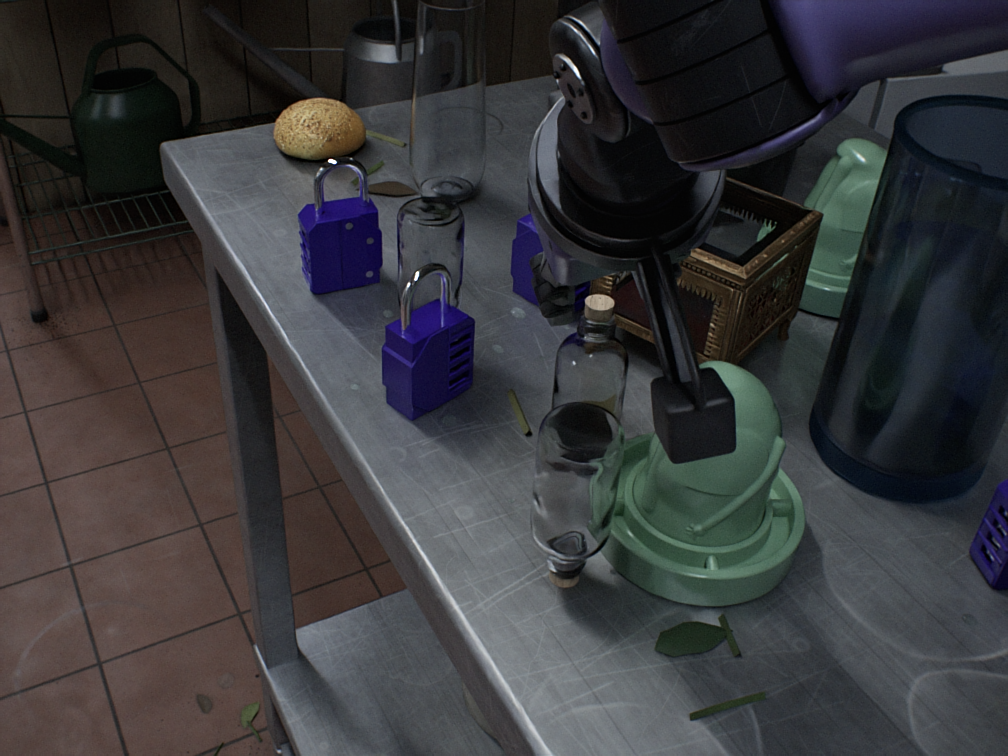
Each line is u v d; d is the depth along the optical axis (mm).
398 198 851
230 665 1518
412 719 1233
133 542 1692
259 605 1209
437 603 541
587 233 366
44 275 2271
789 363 701
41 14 2249
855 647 521
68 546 1679
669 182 352
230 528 1724
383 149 917
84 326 2135
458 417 643
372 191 855
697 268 623
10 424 1897
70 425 1902
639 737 476
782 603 541
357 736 1213
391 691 1261
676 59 240
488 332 713
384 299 739
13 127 2084
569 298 480
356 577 1655
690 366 353
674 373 372
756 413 510
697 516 532
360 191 718
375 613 1351
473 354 650
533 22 2825
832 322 740
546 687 495
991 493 611
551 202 369
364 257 736
